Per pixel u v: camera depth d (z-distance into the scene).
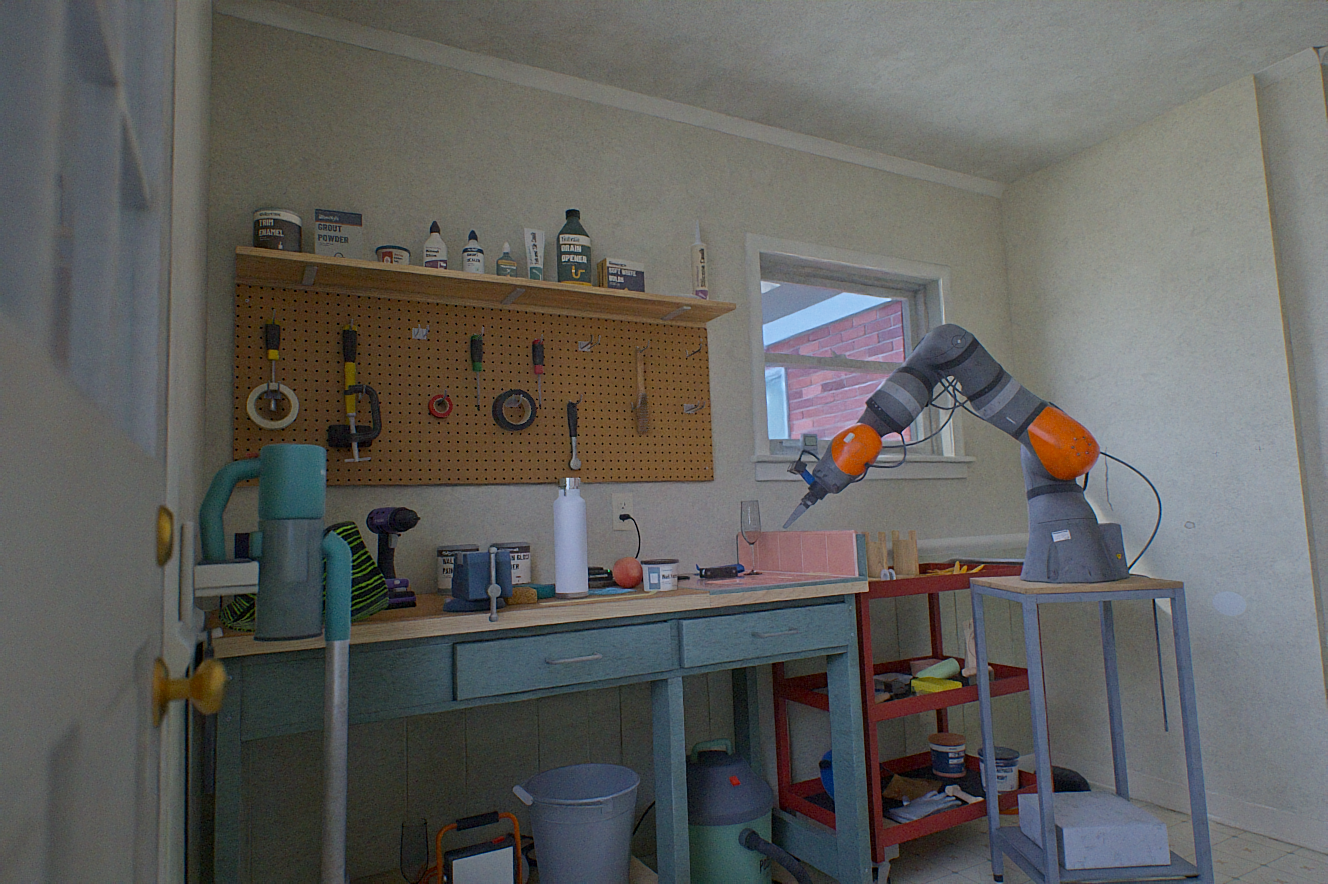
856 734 2.046
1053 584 2.084
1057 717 3.173
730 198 2.741
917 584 2.296
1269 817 2.510
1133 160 2.929
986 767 2.309
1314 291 2.470
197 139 1.386
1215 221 2.681
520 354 2.294
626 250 2.523
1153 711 2.843
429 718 2.089
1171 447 2.799
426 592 2.122
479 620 1.587
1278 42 2.420
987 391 2.185
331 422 2.032
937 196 3.245
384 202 2.176
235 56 2.034
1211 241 2.691
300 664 1.453
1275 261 2.527
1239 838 2.505
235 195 2.001
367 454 2.065
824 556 2.204
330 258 1.904
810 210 2.910
